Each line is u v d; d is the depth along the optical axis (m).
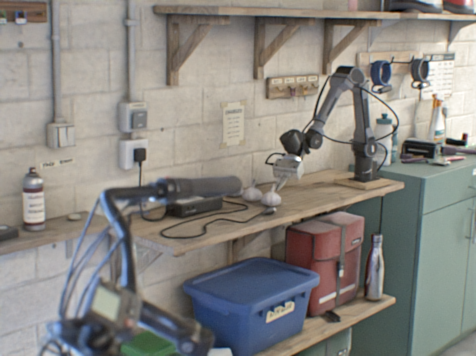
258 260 2.619
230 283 2.398
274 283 2.408
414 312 2.935
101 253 2.158
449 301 3.162
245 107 2.518
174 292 2.412
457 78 3.645
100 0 2.008
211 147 2.427
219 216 2.207
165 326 0.989
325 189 2.586
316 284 2.445
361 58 2.955
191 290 2.330
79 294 2.123
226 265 2.583
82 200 2.075
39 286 2.016
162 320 0.988
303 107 2.759
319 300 2.616
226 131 2.466
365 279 2.777
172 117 2.276
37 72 1.901
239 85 2.477
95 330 0.754
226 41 2.396
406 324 2.967
